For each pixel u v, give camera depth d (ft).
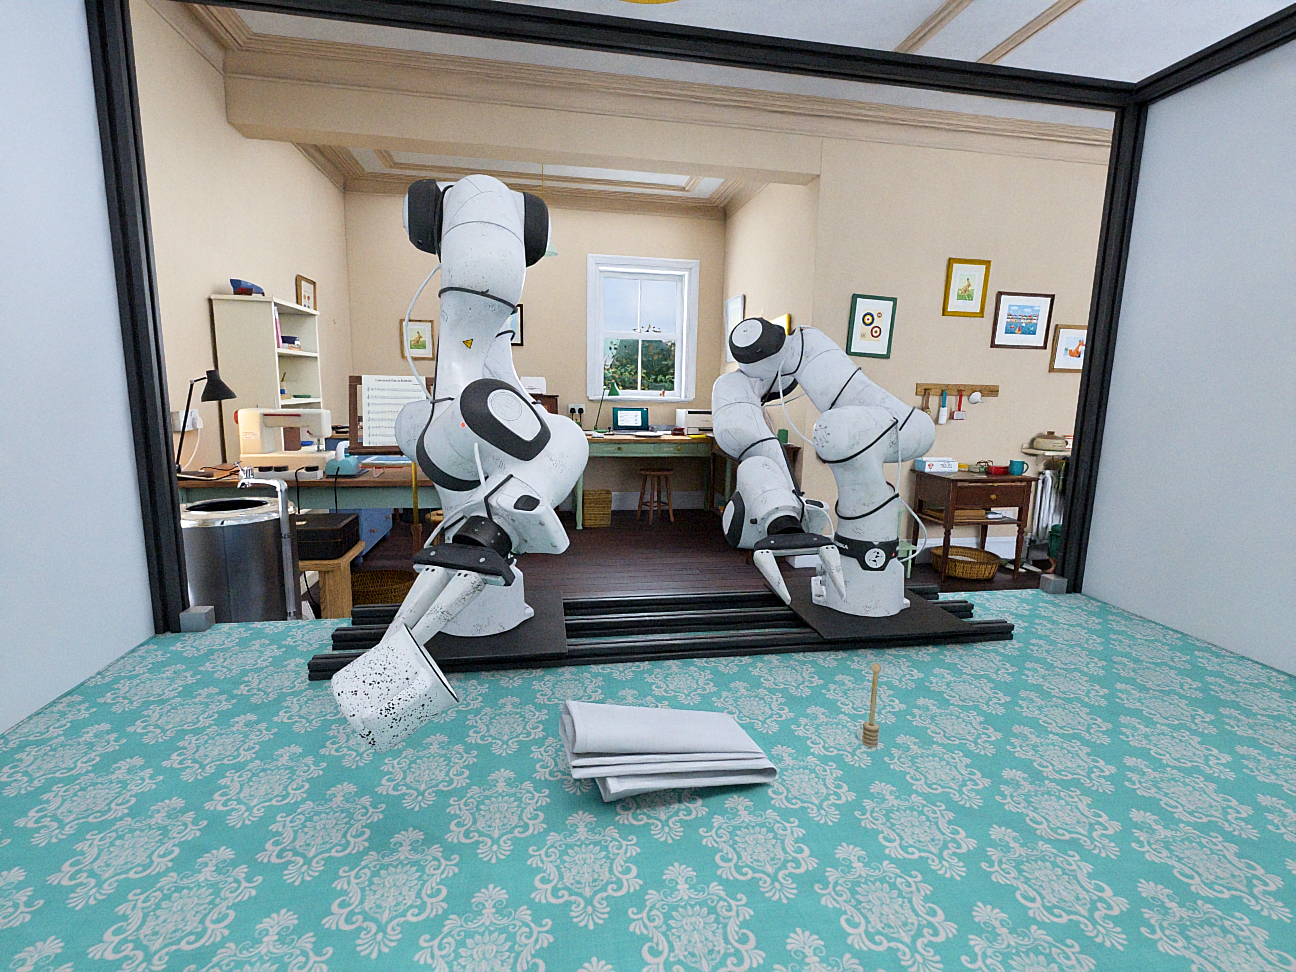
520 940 1.651
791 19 8.841
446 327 2.664
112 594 3.197
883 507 3.681
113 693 2.880
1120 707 2.955
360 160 14.934
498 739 2.577
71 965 1.554
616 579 12.288
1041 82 3.976
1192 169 3.834
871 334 12.837
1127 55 9.584
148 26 8.217
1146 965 1.619
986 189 12.838
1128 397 4.261
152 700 2.825
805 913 1.756
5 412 2.564
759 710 2.855
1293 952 1.666
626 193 16.986
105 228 3.162
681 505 19.404
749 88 10.909
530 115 11.080
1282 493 3.380
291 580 5.076
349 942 1.635
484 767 2.388
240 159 10.740
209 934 1.649
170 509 3.481
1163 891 1.862
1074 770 2.452
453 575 2.160
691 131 11.614
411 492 8.911
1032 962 1.620
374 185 16.476
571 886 1.832
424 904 1.758
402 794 2.222
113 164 3.154
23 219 2.660
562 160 11.713
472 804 2.178
